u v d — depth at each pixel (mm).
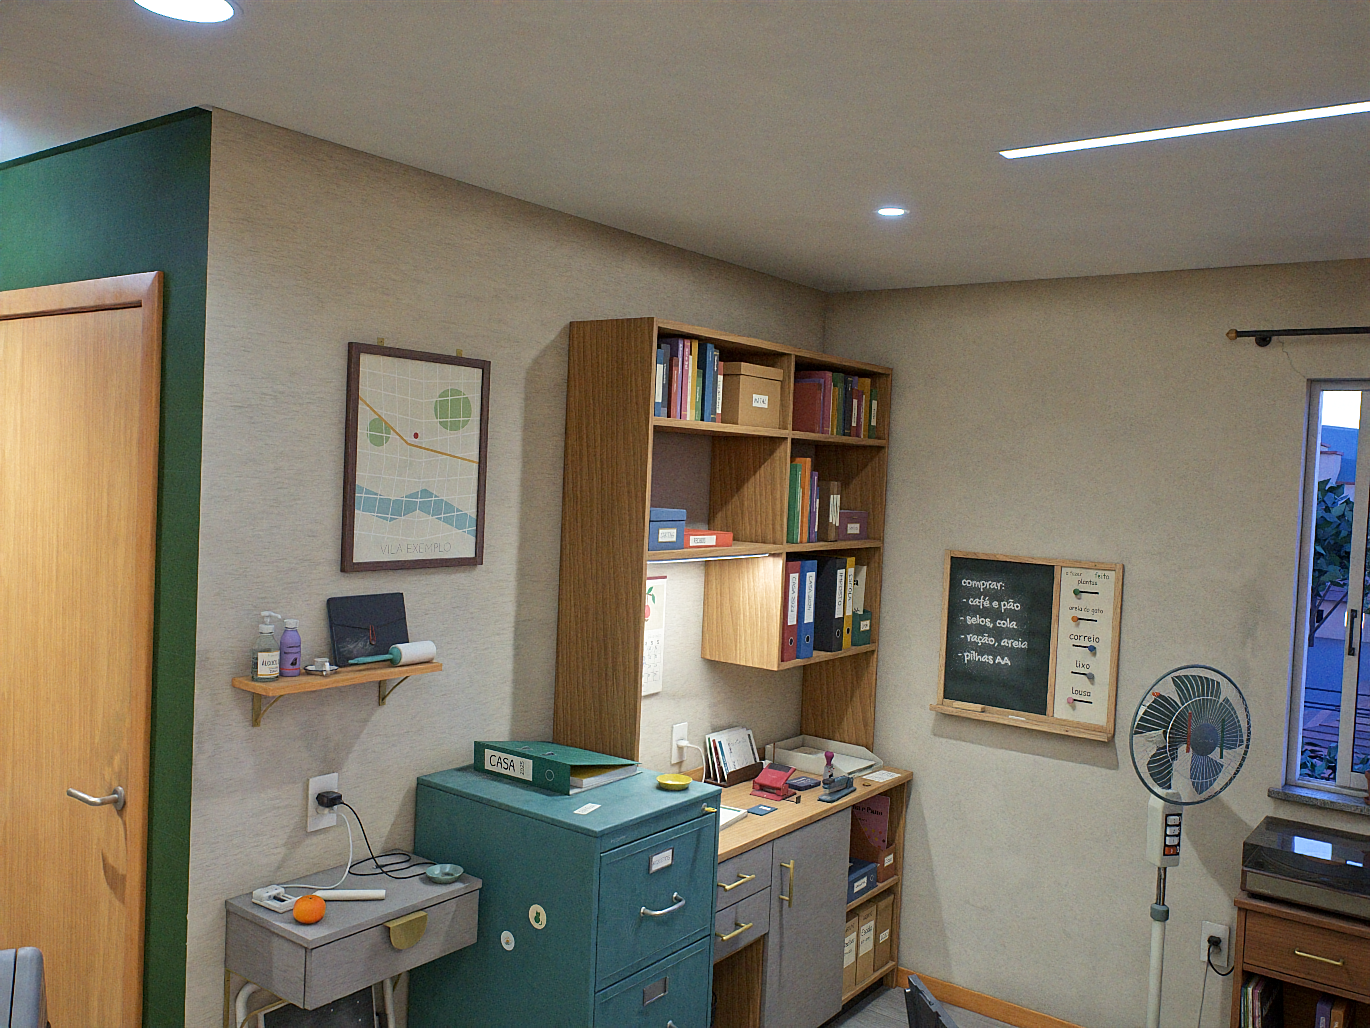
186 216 2327
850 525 3973
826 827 3519
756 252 3475
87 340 2583
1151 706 3126
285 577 2463
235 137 2313
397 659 2567
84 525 2592
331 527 2550
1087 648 3646
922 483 3999
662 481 3490
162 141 2383
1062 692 3695
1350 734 3285
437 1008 2722
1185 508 3477
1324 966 2885
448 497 2804
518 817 2558
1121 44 1720
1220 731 3196
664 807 2608
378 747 2689
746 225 3101
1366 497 3261
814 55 1822
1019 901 3789
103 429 2539
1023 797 3781
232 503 2353
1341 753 3298
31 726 2752
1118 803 3597
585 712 3093
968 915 3897
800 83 1955
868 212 2885
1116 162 2344
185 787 2330
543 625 3116
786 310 4017
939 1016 2499
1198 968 3455
